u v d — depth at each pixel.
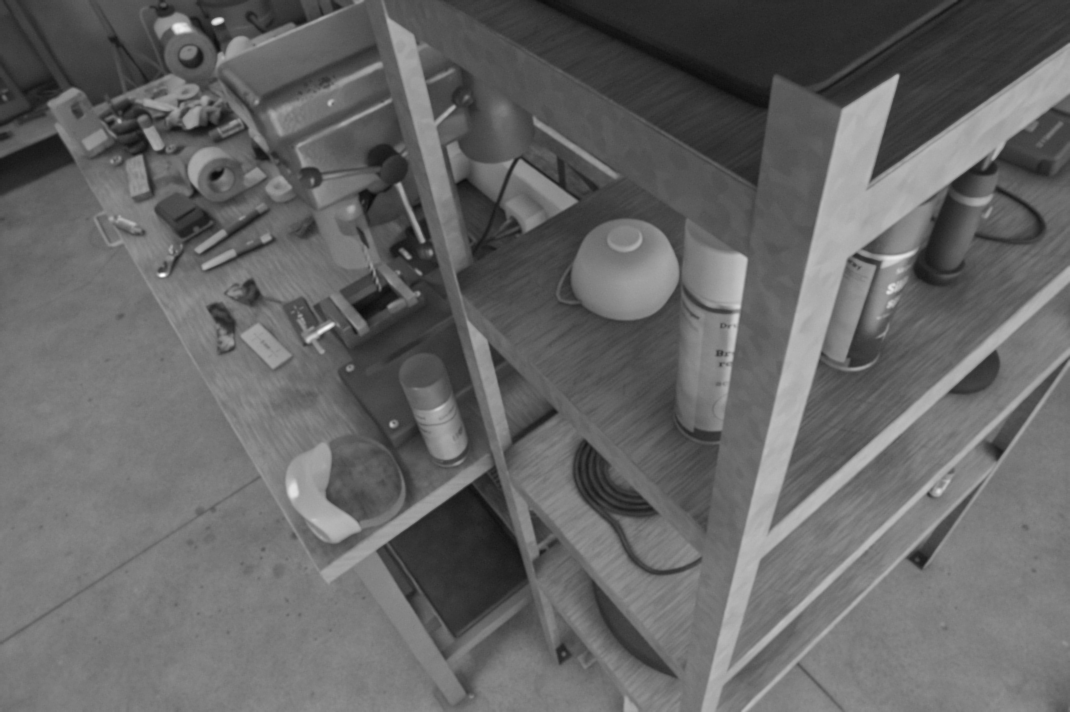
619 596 0.993
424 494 1.142
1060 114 0.935
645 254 0.769
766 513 0.570
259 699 1.855
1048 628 1.778
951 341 0.731
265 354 1.348
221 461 2.321
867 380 0.712
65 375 2.618
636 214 0.893
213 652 1.942
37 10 3.364
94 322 2.775
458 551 1.937
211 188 1.620
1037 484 2.010
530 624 1.909
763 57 0.407
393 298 1.143
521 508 1.303
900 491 1.047
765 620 0.954
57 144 3.591
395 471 1.173
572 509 1.080
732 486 0.537
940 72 0.398
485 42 0.488
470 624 1.816
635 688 1.296
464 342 0.928
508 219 1.428
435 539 1.964
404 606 1.353
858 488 1.056
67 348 2.702
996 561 1.891
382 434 1.220
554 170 1.611
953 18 0.431
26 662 1.973
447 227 0.811
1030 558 1.887
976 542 1.927
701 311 0.558
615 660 1.329
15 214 3.260
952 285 0.776
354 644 1.920
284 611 1.994
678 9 0.450
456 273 0.861
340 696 1.841
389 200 1.451
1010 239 0.803
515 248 0.876
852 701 1.722
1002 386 1.138
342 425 1.239
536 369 0.763
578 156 1.345
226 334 1.391
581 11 0.467
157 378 2.566
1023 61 0.398
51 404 2.539
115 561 2.137
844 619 1.839
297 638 1.944
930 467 1.065
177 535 2.171
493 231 1.506
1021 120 0.424
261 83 0.788
